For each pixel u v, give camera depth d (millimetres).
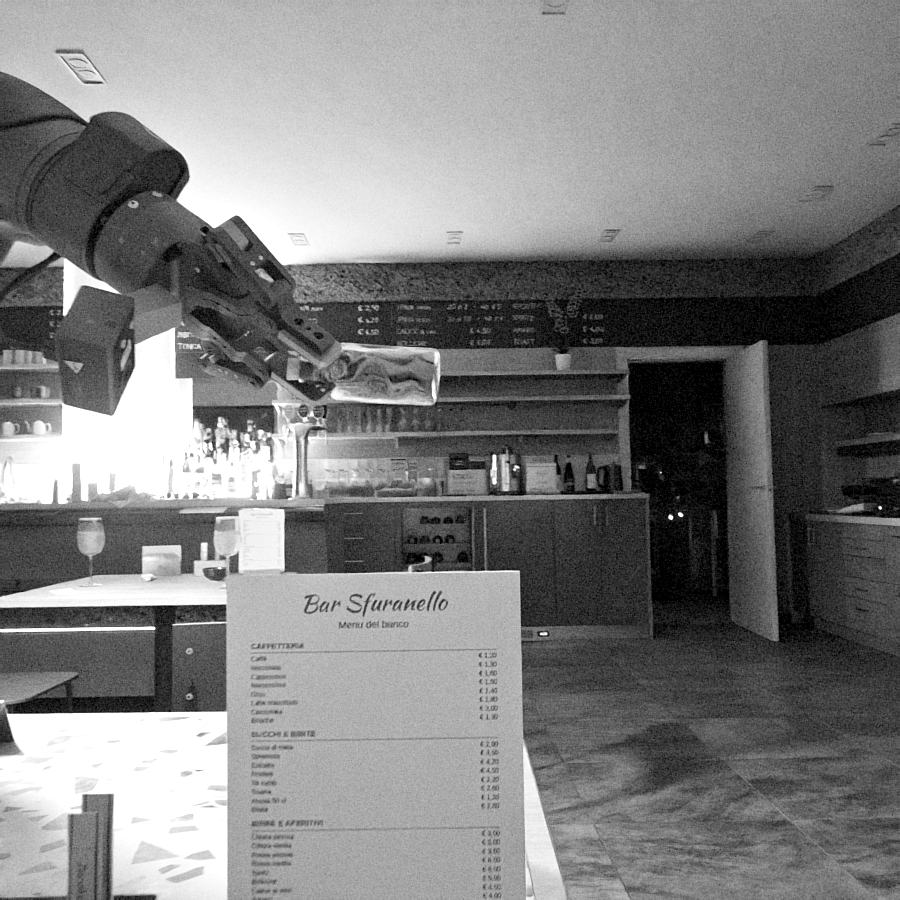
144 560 2876
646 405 11038
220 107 3946
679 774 3072
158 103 3897
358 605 433
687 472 10075
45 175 566
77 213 563
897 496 5134
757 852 2399
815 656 5212
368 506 5941
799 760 3211
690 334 6618
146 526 4080
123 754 868
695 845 2453
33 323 6574
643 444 10999
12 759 857
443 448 6555
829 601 5911
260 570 2875
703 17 3259
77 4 3111
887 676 4625
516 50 3480
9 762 847
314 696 430
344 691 430
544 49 3476
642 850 2425
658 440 11004
